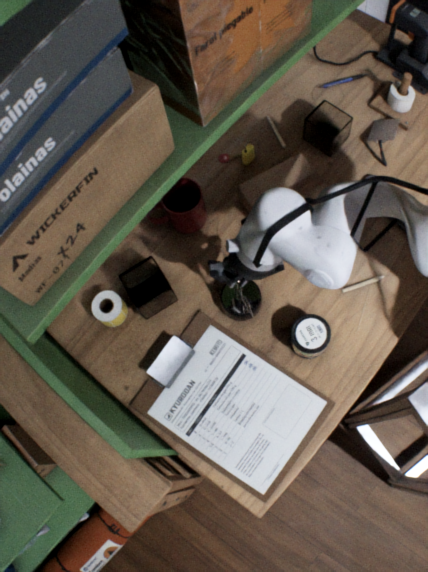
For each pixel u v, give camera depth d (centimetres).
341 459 167.7
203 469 89.8
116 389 95.8
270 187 99.9
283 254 63.7
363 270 98.6
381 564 153.7
